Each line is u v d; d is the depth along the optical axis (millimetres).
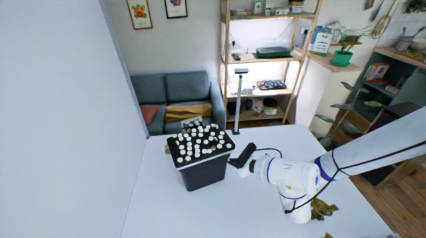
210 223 836
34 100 434
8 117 368
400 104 1465
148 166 1136
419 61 1796
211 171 903
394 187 1636
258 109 2494
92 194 636
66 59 557
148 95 2218
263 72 2404
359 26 2059
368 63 2356
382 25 2028
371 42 2189
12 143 373
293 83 2106
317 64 1746
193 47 2146
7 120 366
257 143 1243
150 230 825
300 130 1323
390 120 1411
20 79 401
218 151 795
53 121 489
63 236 486
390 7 1937
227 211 877
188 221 849
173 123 1951
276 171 559
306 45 1793
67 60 561
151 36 2038
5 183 351
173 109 2014
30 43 432
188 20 1949
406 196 1558
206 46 2145
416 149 378
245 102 2717
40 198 427
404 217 1420
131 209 912
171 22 1953
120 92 948
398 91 2006
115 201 797
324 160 579
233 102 2597
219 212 876
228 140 847
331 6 1912
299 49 2063
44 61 472
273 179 568
